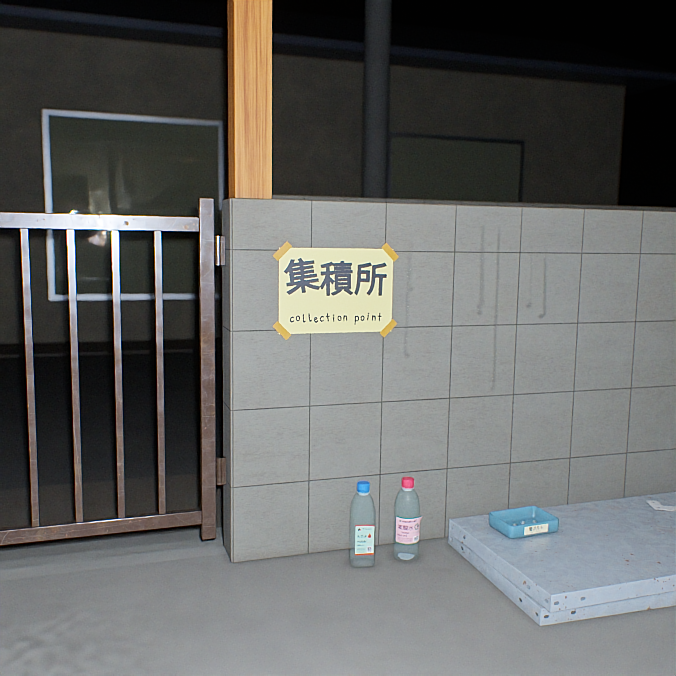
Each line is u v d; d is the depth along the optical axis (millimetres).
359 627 1603
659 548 1854
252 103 1793
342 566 1900
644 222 2168
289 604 1699
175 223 1806
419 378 2009
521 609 1694
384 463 2009
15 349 7466
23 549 2471
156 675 1419
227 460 1925
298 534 1958
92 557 2175
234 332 1836
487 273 2031
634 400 2240
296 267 1862
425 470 2051
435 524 2083
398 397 1997
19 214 1697
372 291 1934
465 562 1936
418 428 2027
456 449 2072
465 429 2073
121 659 1471
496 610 1687
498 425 2104
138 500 3234
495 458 2115
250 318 1844
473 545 1904
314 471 1949
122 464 1846
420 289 1976
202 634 1567
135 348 7651
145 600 1710
